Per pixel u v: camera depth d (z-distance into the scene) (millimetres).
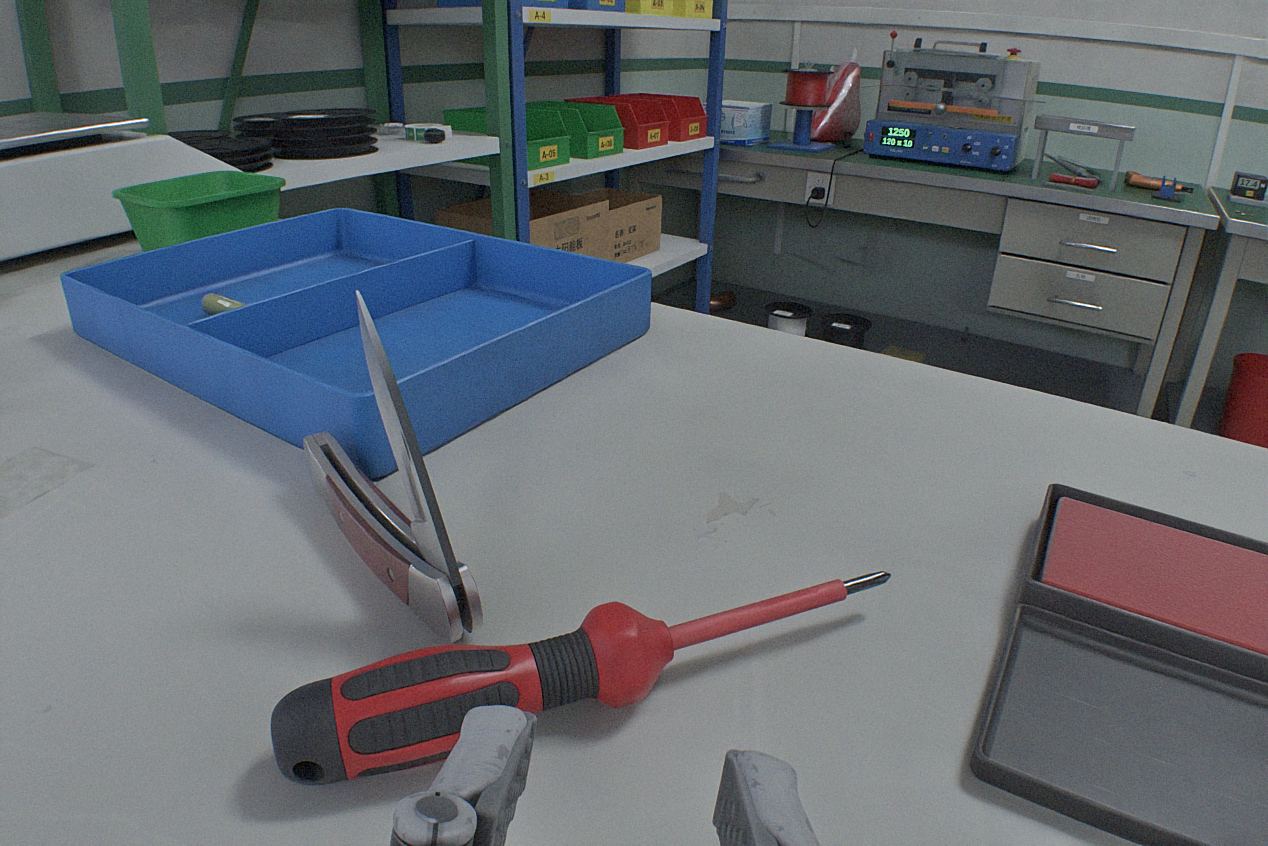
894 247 2735
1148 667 218
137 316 381
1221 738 192
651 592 253
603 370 419
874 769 191
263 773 184
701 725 204
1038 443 353
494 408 360
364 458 304
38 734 186
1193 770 183
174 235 542
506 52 1440
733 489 312
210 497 295
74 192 594
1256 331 2184
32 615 228
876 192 2135
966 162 2068
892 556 274
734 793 132
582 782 187
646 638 202
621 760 193
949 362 2406
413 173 1718
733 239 3075
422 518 224
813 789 186
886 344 2535
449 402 333
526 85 2092
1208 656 211
